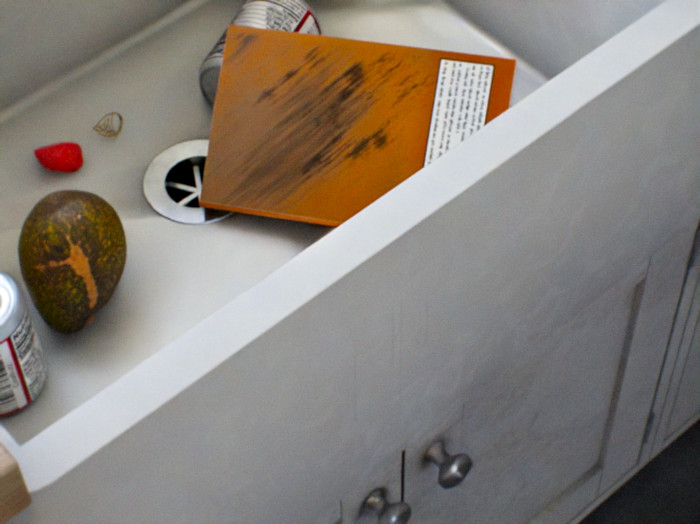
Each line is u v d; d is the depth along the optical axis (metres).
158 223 1.139
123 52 1.248
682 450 1.749
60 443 0.771
